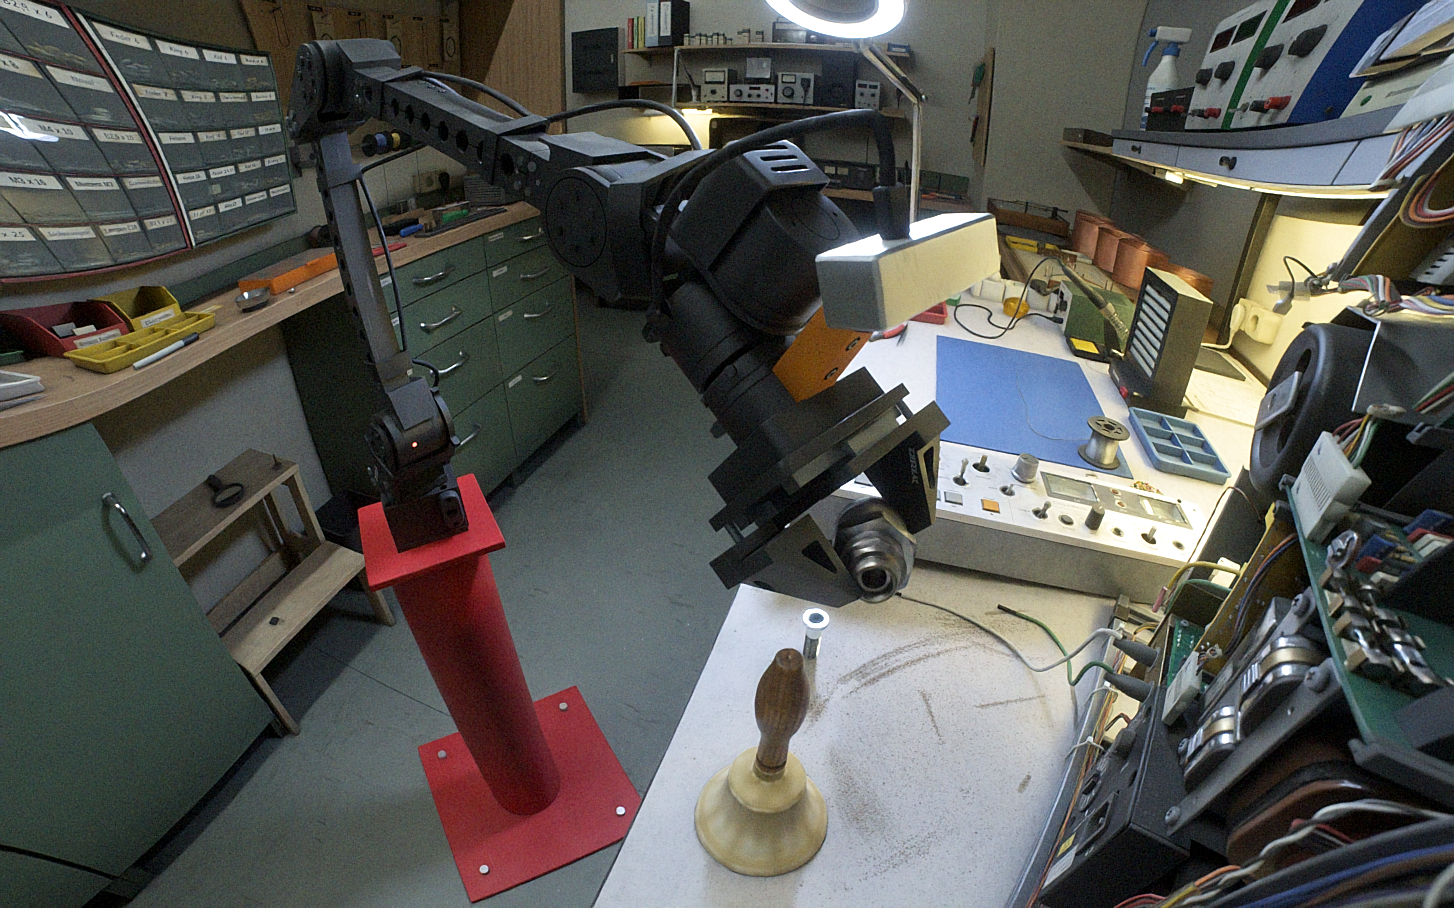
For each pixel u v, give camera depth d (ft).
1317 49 1.609
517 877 3.130
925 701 1.374
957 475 1.766
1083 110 7.115
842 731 1.311
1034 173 7.941
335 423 4.903
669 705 4.352
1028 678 1.415
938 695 1.388
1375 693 0.350
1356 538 0.439
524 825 3.439
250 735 3.380
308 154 4.231
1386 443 0.566
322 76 1.279
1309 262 2.855
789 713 0.859
